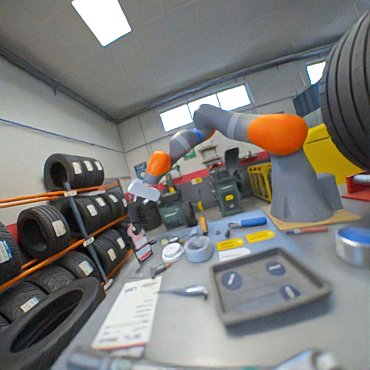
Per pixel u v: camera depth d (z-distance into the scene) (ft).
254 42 7.614
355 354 0.357
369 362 0.325
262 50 8.439
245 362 0.460
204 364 0.493
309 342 0.446
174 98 11.005
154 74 8.423
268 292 0.739
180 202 10.088
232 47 7.715
